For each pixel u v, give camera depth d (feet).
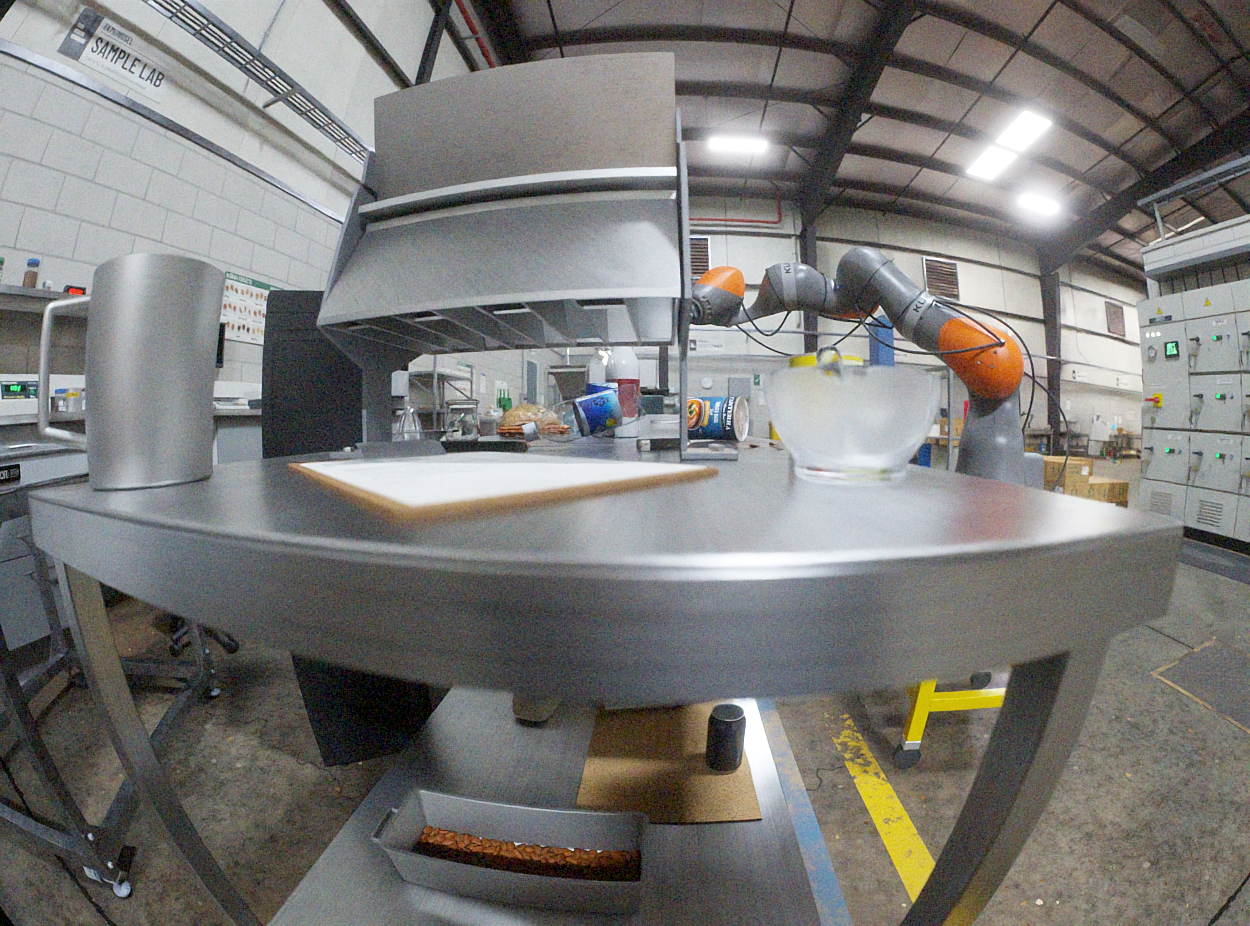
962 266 38.960
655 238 1.242
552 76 1.226
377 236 1.358
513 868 1.571
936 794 2.497
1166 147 14.975
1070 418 39.548
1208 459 6.146
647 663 0.418
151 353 0.661
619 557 0.414
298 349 2.562
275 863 1.619
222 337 6.892
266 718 3.086
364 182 1.313
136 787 0.590
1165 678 2.651
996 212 34.808
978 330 2.851
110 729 0.570
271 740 2.815
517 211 1.343
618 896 1.353
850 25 18.013
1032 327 38.995
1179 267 6.535
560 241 1.255
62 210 2.436
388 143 1.317
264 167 7.193
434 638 0.426
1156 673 2.818
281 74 5.769
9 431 1.679
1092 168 21.316
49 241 2.373
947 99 22.087
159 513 0.470
